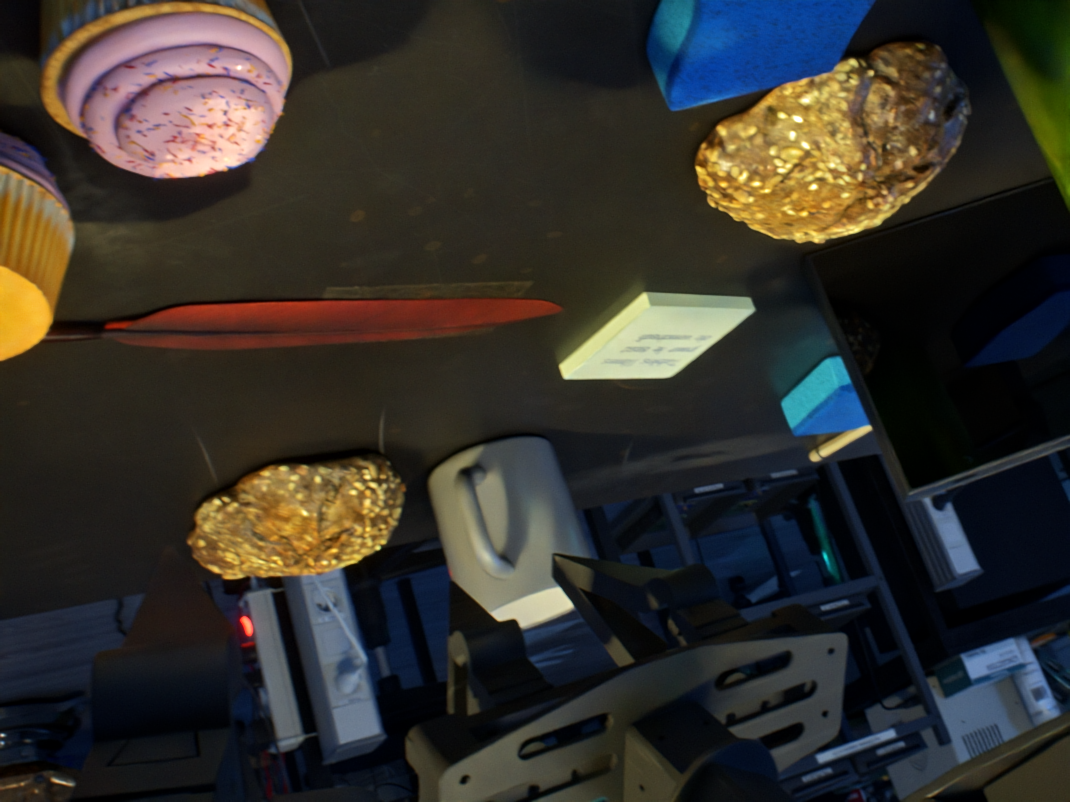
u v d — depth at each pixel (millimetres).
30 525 651
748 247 667
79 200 444
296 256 522
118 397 571
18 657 3041
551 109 496
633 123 525
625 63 487
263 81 354
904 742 2736
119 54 333
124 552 723
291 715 2217
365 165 485
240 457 669
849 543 3383
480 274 590
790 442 1000
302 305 553
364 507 708
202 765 194
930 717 2766
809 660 460
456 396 699
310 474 691
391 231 531
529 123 499
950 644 2953
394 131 473
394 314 589
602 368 716
